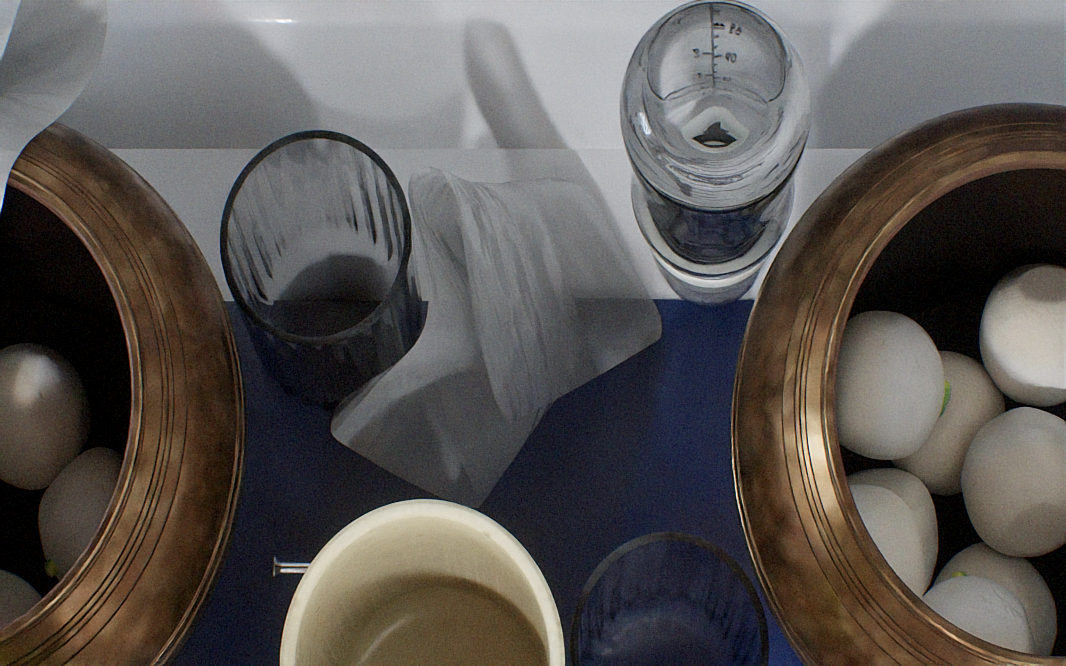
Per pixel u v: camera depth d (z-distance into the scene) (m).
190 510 0.866
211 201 1.021
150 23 0.999
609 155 1.022
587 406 1.001
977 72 1.004
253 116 1.018
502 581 0.916
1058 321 0.938
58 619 0.844
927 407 0.924
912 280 0.976
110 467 0.957
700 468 0.995
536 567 0.859
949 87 1.007
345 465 0.997
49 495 0.959
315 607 0.875
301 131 1.021
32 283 0.997
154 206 0.895
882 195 0.874
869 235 0.866
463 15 0.996
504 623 0.972
